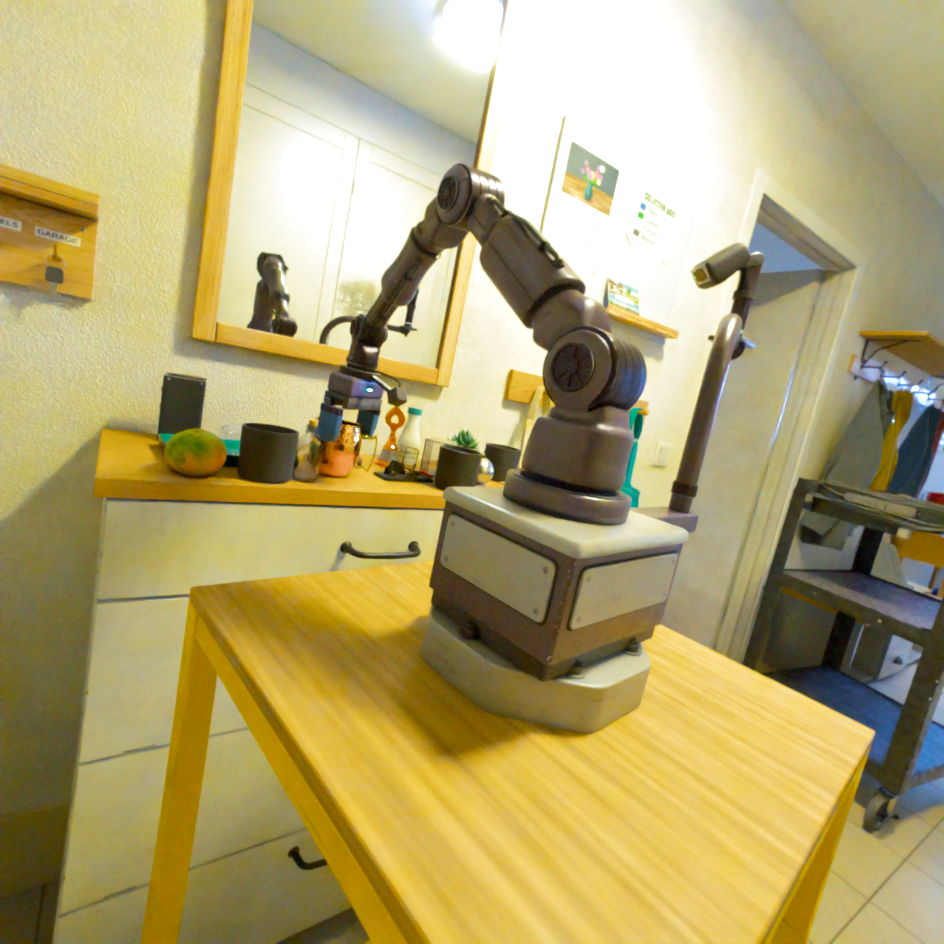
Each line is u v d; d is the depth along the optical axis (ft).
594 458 1.568
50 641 3.184
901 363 9.602
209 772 2.673
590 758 1.372
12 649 3.091
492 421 4.662
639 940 0.923
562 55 4.193
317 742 1.236
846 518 6.198
